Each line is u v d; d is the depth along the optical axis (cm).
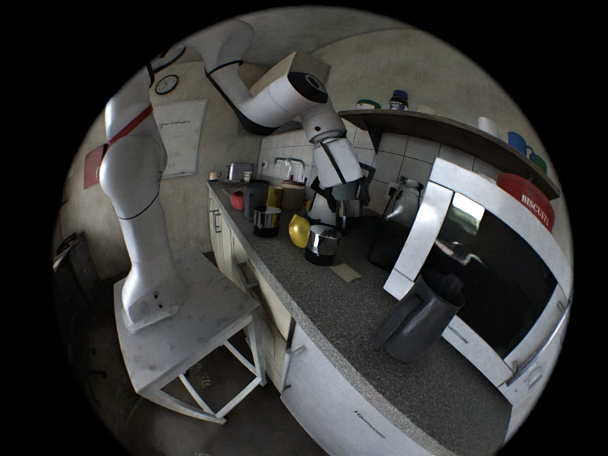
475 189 12.6
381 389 14.4
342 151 28.3
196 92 61.2
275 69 53.7
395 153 53.6
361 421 20.0
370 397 15.1
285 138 110.2
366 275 34.9
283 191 59.3
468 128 17.0
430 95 27.1
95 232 54.6
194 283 38.3
